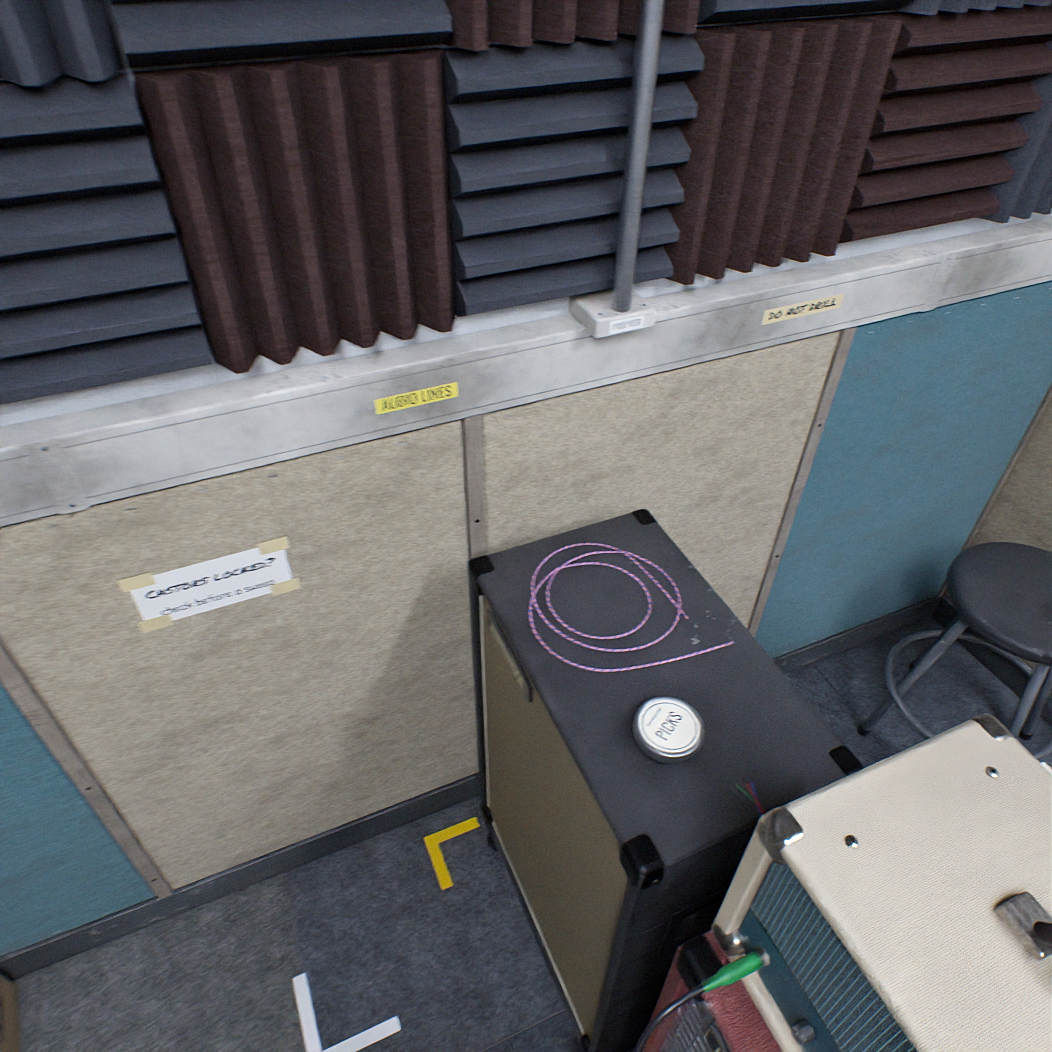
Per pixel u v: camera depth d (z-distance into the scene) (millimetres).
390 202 834
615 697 949
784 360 1255
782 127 974
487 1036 1392
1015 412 1654
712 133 937
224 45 686
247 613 1124
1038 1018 482
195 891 1513
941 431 1581
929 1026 478
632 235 947
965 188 1169
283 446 965
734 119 952
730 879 922
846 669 2010
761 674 977
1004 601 1515
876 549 1783
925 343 1378
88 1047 1372
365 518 1103
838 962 553
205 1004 1424
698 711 935
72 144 713
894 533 1771
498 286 970
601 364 1092
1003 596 1524
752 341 1185
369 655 1292
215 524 1007
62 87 681
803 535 1615
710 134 937
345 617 1212
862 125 1025
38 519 905
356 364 964
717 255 1061
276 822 1485
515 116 841
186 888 1497
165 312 815
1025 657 1452
